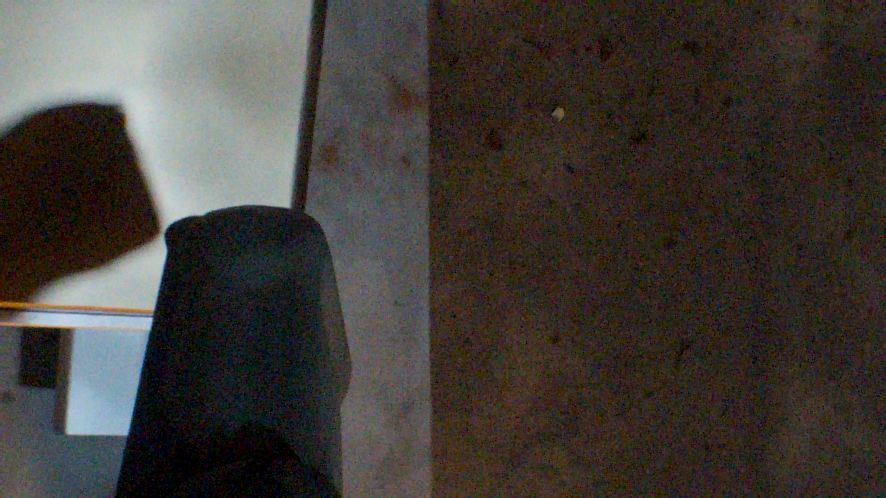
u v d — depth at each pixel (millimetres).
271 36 157
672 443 1296
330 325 113
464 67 1163
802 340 1329
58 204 152
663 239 1257
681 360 1282
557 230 1218
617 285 1248
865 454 1378
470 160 1179
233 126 157
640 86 1224
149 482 89
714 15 1239
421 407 203
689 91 1242
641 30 1216
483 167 1184
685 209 1260
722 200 1273
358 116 193
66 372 168
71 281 153
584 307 1240
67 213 152
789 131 1286
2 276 151
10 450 183
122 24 151
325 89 191
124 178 154
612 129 1221
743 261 1291
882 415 1377
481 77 1170
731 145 1267
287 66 158
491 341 1213
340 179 193
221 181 158
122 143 153
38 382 183
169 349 101
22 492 185
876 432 1378
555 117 1196
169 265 111
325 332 110
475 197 1186
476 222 1190
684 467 1305
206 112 156
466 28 1158
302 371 98
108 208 154
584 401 1256
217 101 156
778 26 1264
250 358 98
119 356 170
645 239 1251
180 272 110
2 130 148
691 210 1263
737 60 1255
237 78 156
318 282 110
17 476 184
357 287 197
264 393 95
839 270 1331
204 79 155
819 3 1275
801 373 1335
